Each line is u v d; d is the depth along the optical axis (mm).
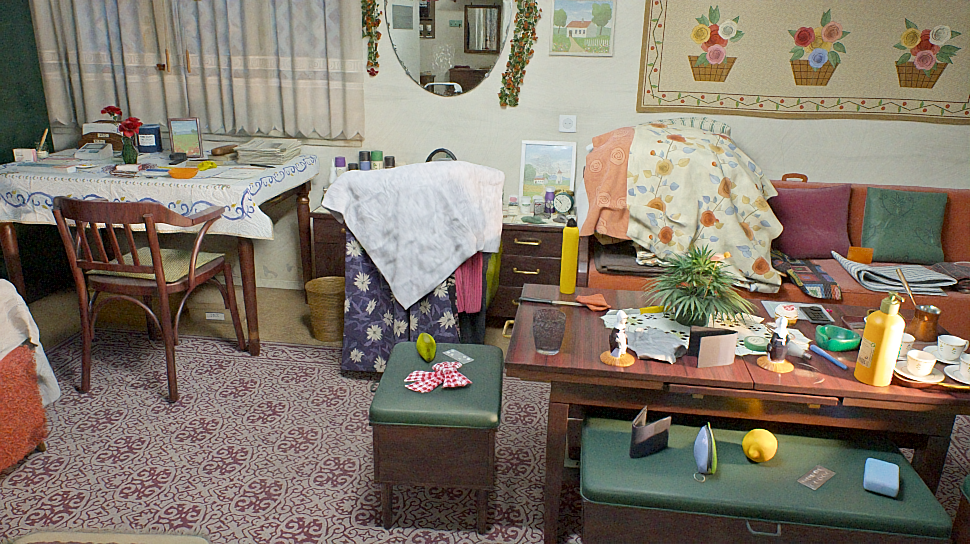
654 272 2941
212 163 3181
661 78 3334
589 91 3410
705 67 3294
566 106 3447
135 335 3313
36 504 2143
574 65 3381
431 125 3568
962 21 3090
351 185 2643
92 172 3032
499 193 2757
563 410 1856
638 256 2921
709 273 2051
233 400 2761
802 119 3316
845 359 1852
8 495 2181
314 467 2354
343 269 3427
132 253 2567
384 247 2685
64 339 3269
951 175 3303
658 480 1630
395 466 1975
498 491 2253
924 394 1679
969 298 2804
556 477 1927
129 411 2666
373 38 3472
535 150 3517
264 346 3231
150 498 2182
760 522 1576
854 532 1552
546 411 2734
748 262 2795
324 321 3255
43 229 3671
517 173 3584
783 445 1775
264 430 2562
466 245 2630
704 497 1582
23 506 2133
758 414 1785
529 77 3428
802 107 3282
